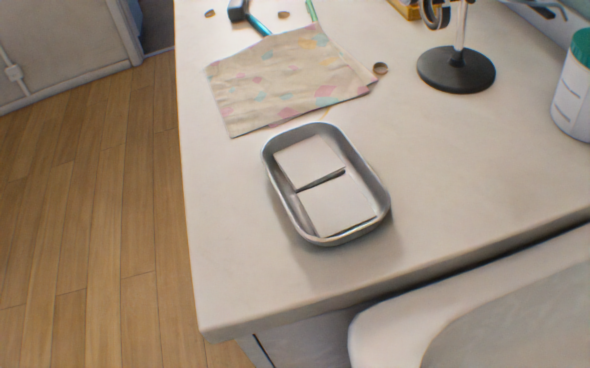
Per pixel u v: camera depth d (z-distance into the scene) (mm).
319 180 410
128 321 1287
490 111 454
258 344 392
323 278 349
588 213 368
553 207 359
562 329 405
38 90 2286
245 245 381
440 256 346
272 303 340
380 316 340
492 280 344
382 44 571
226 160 458
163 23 2711
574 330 405
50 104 2266
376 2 662
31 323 1314
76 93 2288
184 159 469
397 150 433
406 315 337
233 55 586
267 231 388
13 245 1571
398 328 331
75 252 1503
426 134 443
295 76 536
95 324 1290
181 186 1653
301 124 446
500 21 585
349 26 616
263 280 355
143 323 1277
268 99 511
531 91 469
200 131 497
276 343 395
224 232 394
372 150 438
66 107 2205
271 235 385
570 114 397
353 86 505
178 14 740
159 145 1841
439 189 393
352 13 644
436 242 356
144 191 1664
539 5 372
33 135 2082
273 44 579
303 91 512
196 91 555
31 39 2048
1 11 1877
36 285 1422
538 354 403
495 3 625
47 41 2090
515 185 382
